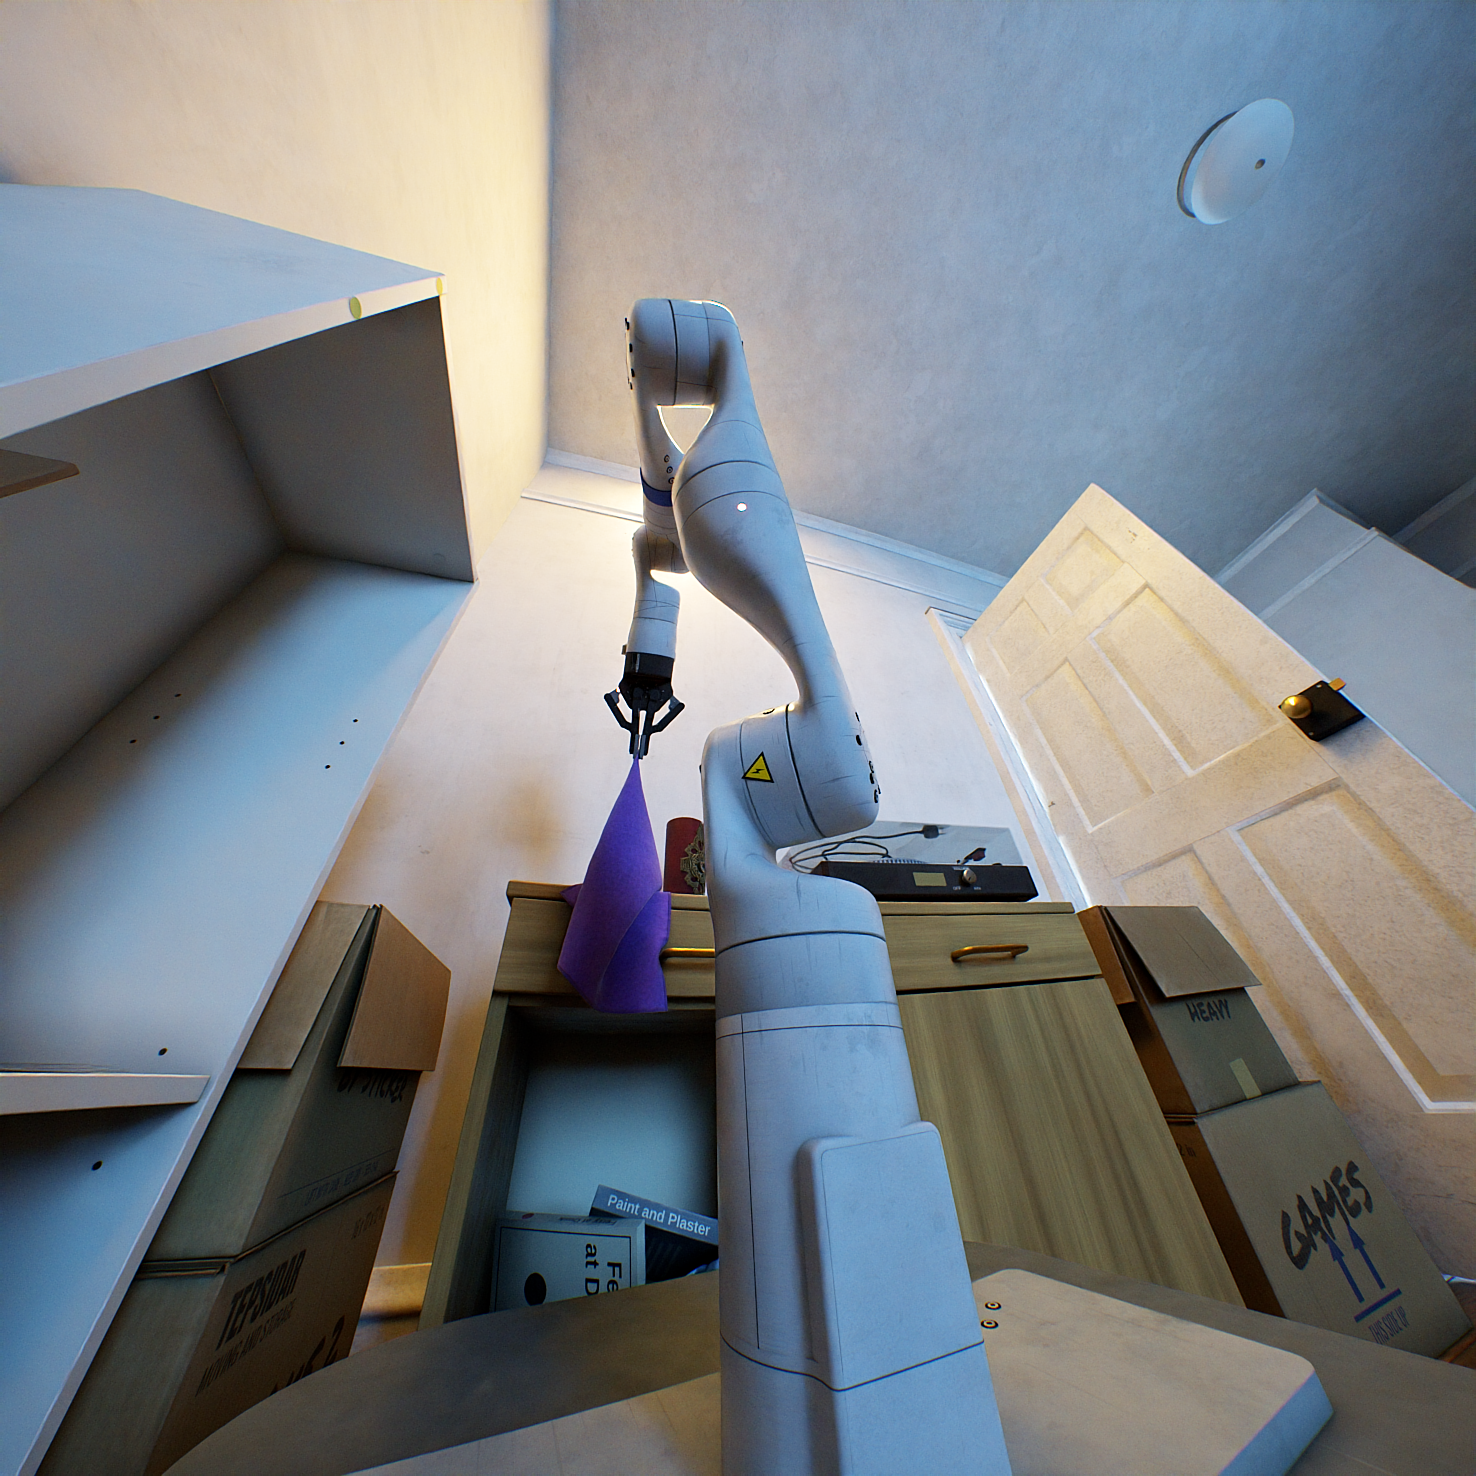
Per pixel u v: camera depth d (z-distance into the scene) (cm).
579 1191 61.3
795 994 18.8
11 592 31.9
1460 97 120.5
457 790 98.9
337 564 62.2
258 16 42.1
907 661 185.3
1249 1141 59.1
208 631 49.4
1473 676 171.6
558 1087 68.6
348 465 53.2
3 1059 25.4
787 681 155.2
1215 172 127.1
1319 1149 61.2
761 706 144.2
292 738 45.2
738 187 140.1
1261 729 99.1
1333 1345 15.7
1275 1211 53.6
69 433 33.7
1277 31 112.6
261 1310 30.6
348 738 47.2
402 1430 15.5
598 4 108.7
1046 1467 11.7
